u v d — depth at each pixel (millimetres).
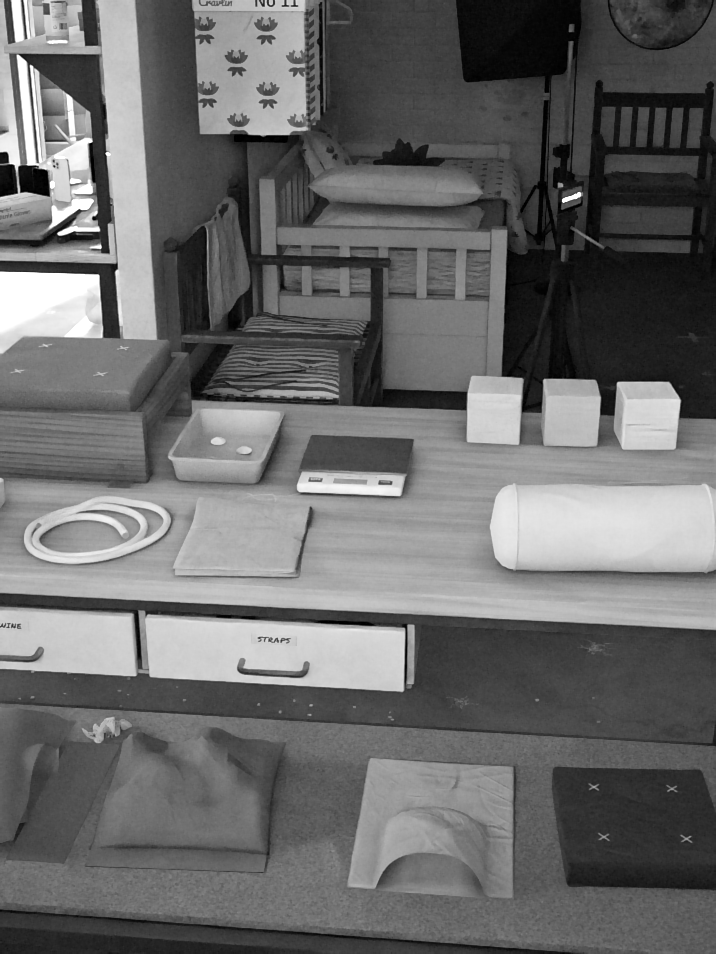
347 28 7196
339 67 7281
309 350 4301
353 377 3878
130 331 3851
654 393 2449
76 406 2306
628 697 3303
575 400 2436
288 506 2198
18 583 2013
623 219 7440
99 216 3794
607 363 5689
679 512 1961
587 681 3371
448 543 2104
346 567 2028
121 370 2384
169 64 3863
